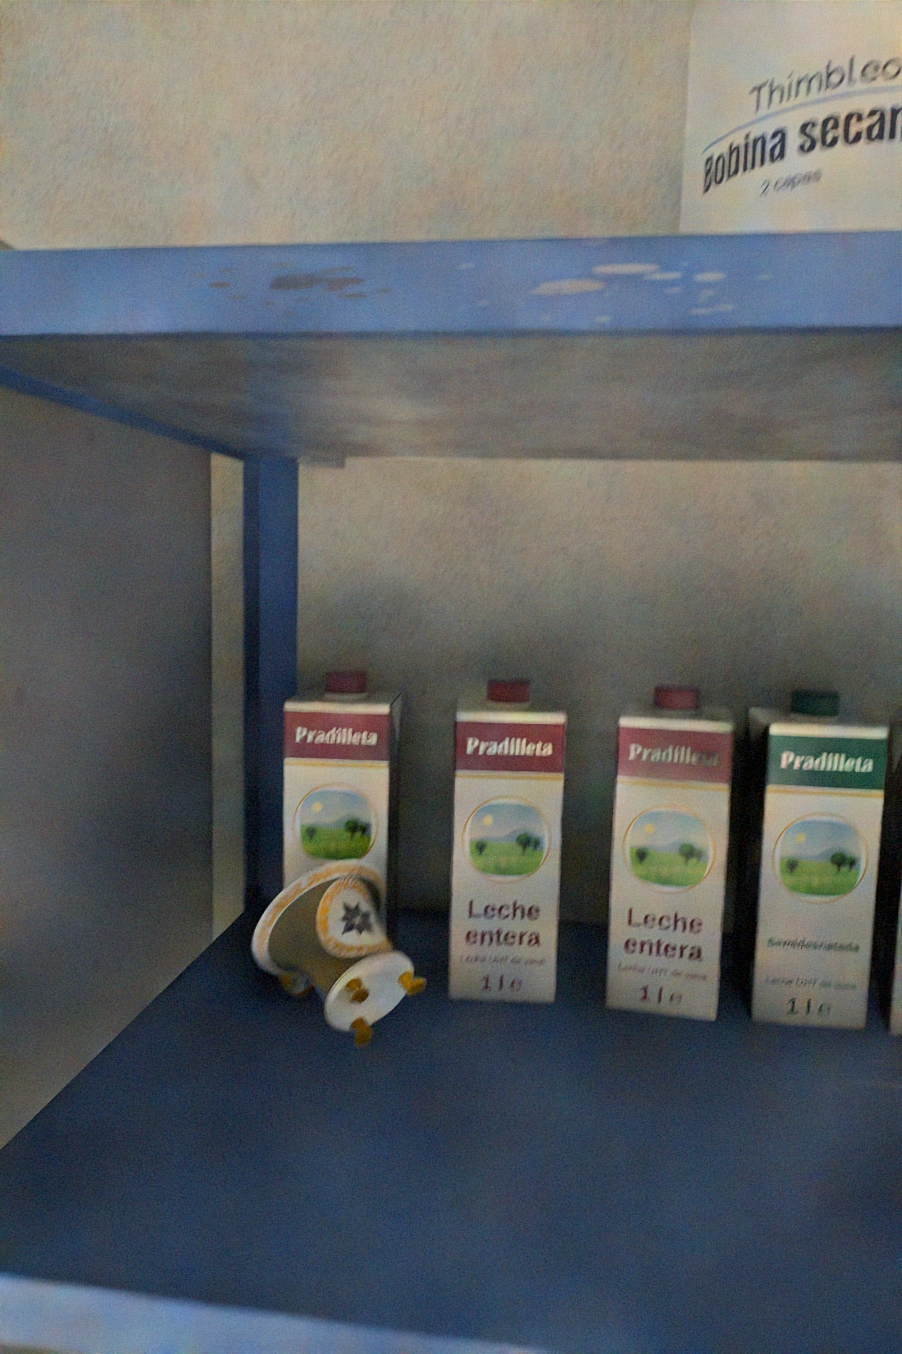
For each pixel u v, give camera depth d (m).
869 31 0.431
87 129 0.777
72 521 0.584
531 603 0.769
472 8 0.724
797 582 0.738
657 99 0.713
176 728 0.745
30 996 0.560
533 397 0.480
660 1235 0.416
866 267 0.295
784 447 0.642
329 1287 0.381
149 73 0.765
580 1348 0.355
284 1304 0.372
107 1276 0.384
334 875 0.592
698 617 0.751
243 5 0.748
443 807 0.799
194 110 0.763
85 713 0.609
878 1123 0.506
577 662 0.769
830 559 0.732
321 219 0.758
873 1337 0.363
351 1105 0.510
